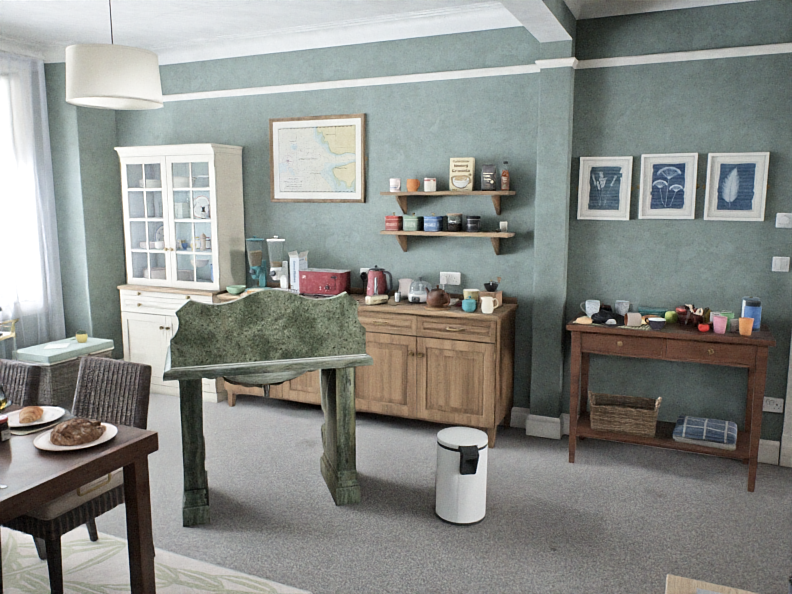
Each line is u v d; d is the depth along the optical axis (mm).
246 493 3677
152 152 5315
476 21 4446
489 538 3190
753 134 3891
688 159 4041
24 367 2907
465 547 3108
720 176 3983
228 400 5193
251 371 3184
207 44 5312
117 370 2964
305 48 5028
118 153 5464
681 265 4149
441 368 4362
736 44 3866
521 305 4610
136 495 2458
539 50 4330
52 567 2531
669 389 4278
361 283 5112
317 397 4801
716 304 4096
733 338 3584
